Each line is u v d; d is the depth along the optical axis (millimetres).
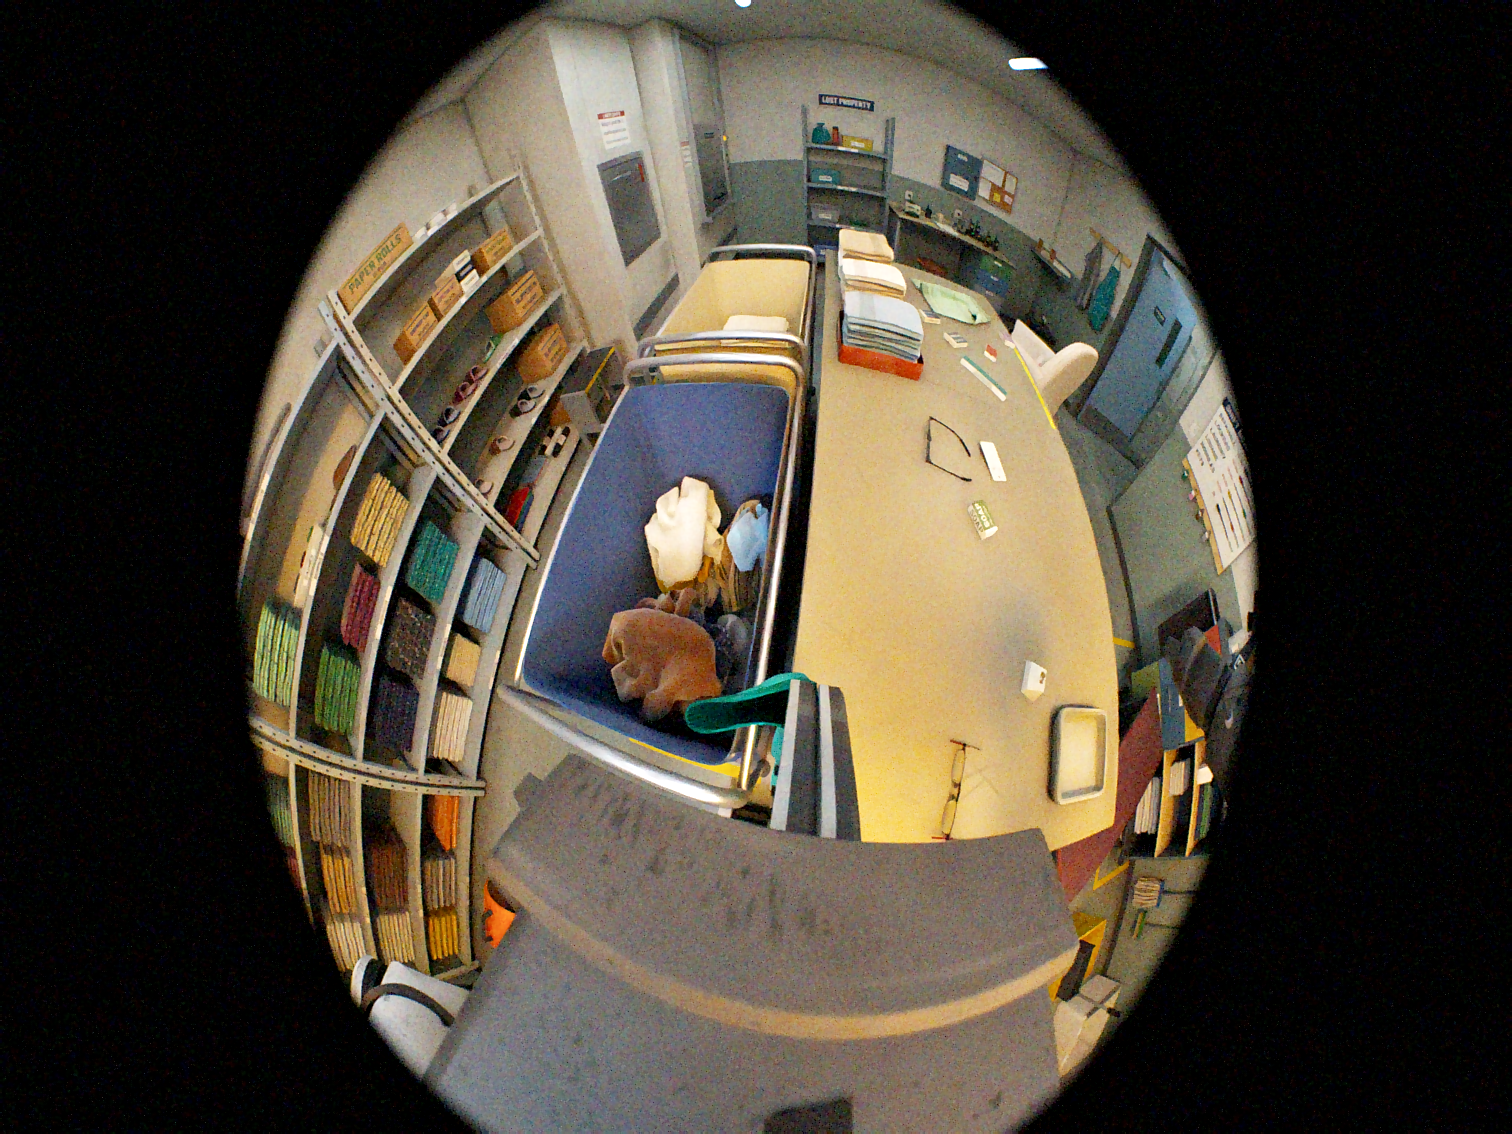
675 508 974
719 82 1085
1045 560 455
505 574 1483
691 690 675
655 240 1626
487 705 1258
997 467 534
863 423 604
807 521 1519
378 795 603
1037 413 601
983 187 1224
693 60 685
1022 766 343
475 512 1108
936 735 392
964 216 1629
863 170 1703
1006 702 386
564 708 695
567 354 1578
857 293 628
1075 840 257
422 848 738
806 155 1714
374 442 604
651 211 1452
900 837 351
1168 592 615
